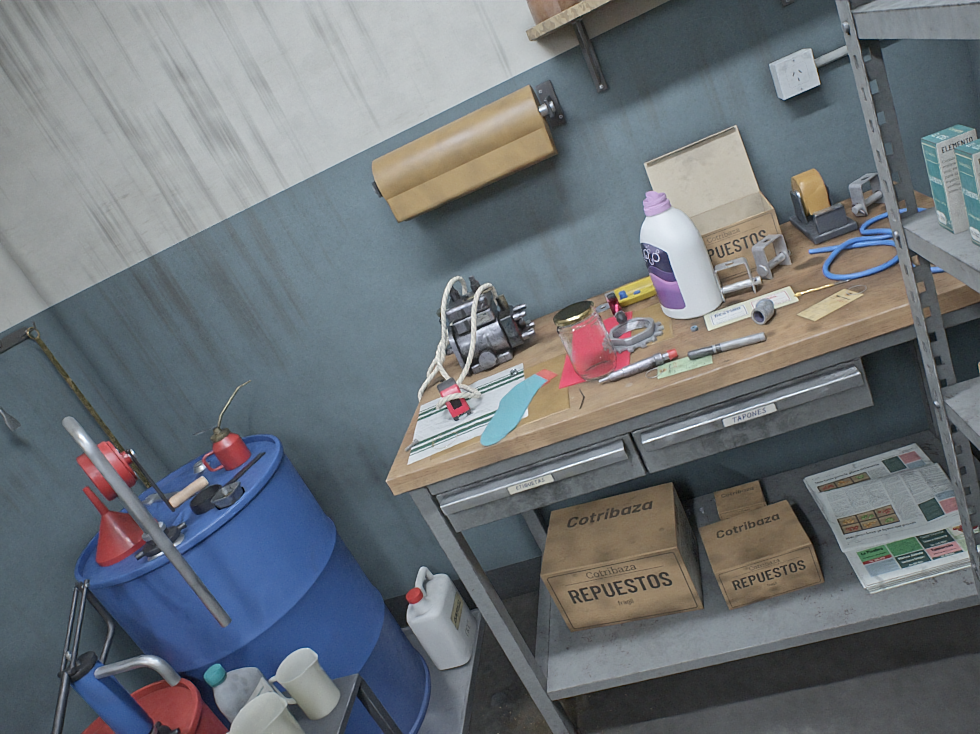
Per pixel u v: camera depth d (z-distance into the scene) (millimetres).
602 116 1584
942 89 1483
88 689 1325
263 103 1656
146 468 2092
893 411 1815
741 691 1604
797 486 1826
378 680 1836
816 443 1880
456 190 1545
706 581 1677
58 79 1685
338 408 2003
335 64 1600
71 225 1849
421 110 1623
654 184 1615
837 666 1554
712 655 1489
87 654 1358
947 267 773
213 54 1620
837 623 1424
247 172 1733
